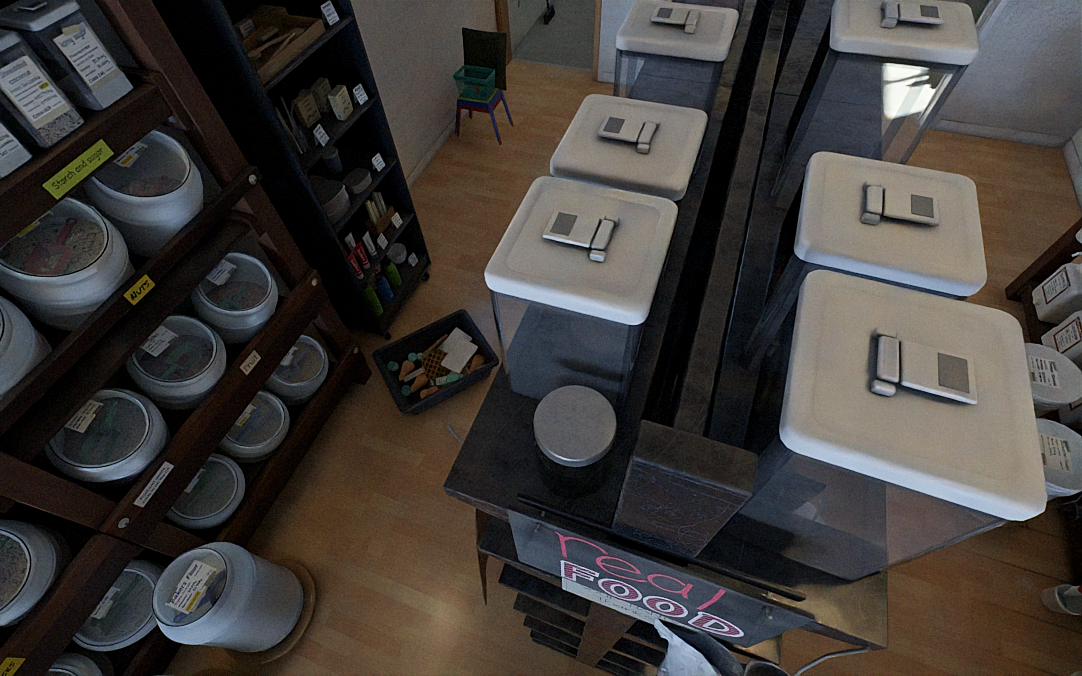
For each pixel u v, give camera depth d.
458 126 4.143
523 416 0.612
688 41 0.677
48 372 1.339
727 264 0.508
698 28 0.699
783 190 0.818
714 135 0.908
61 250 1.410
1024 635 2.083
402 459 2.641
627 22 0.715
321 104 2.246
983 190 3.577
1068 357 2.461
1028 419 0.336
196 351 1.975
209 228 1.674
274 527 2.473
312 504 2.528
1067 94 3.538
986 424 0.337
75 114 1.317
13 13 1.225
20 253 1.407
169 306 1.659
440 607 2.241
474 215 3.674
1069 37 3.306
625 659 1.575
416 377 2.848
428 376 2.887
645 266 0.455
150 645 1.898
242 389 2.014
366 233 2.606
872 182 0.494
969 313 0.386
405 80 3.492
